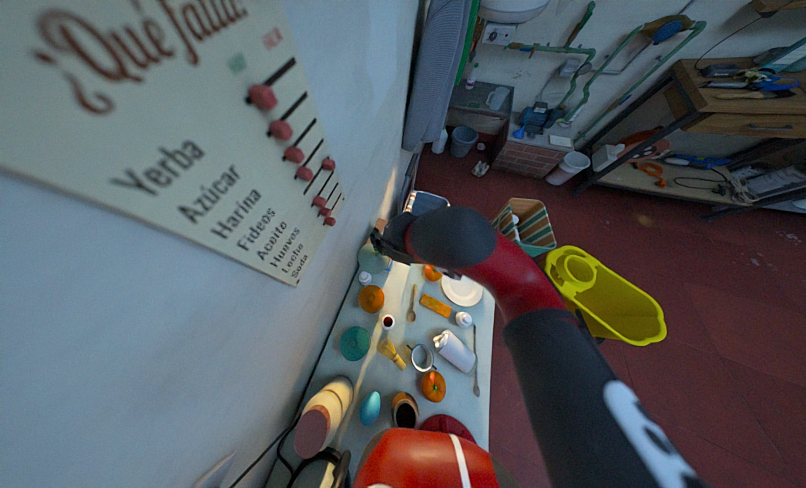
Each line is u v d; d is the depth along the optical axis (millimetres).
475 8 1061
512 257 284
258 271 320
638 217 1891
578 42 1554
